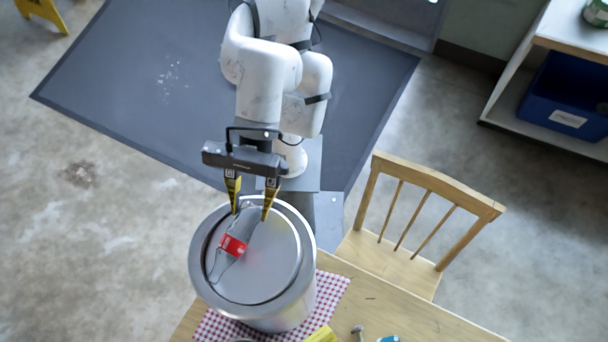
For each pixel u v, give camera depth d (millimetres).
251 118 655
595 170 2057
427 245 1977
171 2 2457
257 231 804
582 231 1970
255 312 763
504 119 2038
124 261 2009
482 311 1876
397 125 2179
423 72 2267
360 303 1154
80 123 2245
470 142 2131
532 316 1863
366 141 2154
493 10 1954
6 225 2085
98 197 2115
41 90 2305
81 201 2111
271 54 617
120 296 1959
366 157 2128
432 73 2262
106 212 2089
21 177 2160
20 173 2167
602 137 1920
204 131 2207
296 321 1045
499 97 2075
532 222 1992
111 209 2093
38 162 2183
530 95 1884
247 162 627
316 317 1146
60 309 1952
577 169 2063
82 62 2353
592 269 1917
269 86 635
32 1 2325
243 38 695
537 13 1884
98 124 2238
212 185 2113
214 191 2105
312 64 1001
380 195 2064
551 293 1891
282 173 711
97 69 2337
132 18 2431
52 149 2203
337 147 2151
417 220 2017
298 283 776
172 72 2321
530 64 2088
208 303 773
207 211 2073
